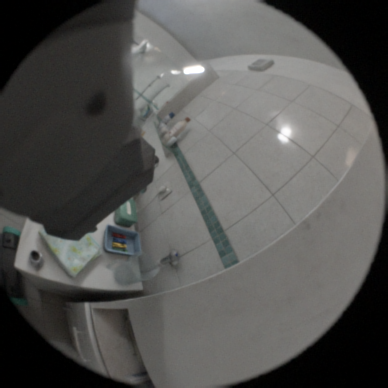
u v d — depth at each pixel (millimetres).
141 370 147
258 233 367
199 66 929
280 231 323
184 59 1746
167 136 867
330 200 61
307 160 325
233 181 505
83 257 368
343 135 225
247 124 559
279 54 542
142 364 163
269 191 395
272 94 509
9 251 343
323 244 55
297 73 420
